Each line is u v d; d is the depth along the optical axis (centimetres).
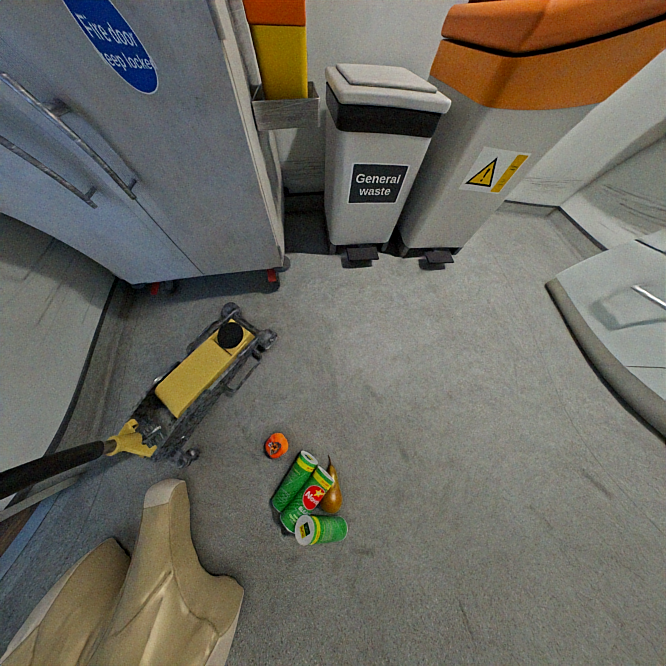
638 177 82.4
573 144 74.0
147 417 54.6
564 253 102.0
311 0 39.4
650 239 55.6
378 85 35.9
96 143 26.1
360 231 78.6
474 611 42.2
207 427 61.2
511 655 40.7
